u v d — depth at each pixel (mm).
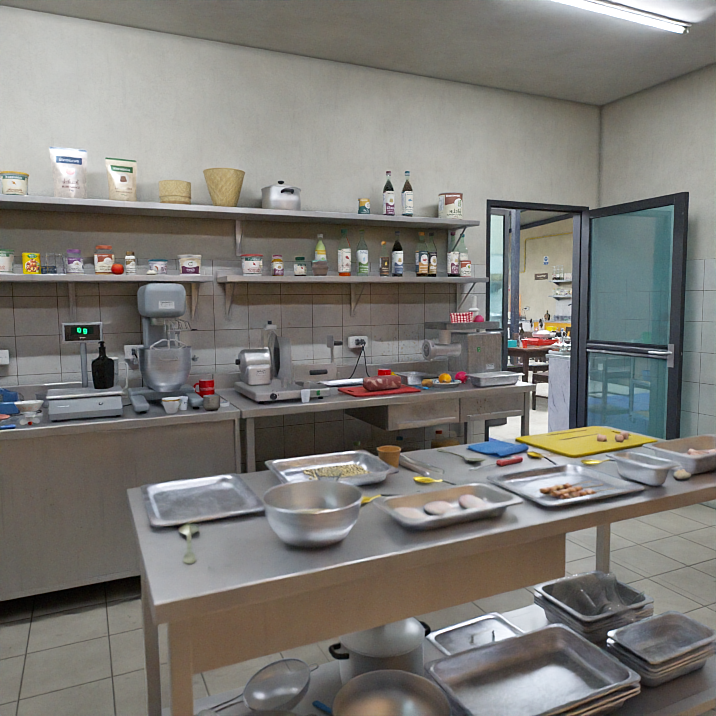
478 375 3602
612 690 1626
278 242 3554
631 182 4303
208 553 1222
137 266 3238
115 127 3140
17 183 2808
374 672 1640
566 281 13114
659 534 3443
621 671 1724
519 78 3926
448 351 3697
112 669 2233
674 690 1772
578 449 1979
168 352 2791
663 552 3200
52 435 2505
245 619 1164
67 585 2592
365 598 1273
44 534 2542
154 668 1661
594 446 2016
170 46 3222
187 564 1172
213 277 3412
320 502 1401
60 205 2867
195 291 3359
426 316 4019
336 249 3712
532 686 1739
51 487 2539
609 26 3187
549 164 4353
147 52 3177
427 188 3947
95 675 2197
